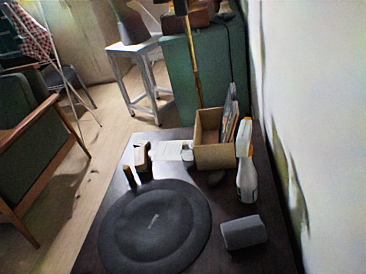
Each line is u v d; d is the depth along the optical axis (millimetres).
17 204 1285
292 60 406
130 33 1831
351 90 220
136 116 2351
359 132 214
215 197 651
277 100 576
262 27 681
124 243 601
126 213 674
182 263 528
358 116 212
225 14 1216
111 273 548
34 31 1774
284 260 488
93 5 2715
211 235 568
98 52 2990
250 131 528
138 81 3066
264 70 731
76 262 593
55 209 1600
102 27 2866
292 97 432
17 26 1791
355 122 219
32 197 1373
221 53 1180
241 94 1296
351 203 244
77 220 1481
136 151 840
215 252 534
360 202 225
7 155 1247
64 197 1673
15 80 1441
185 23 942
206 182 700
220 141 778
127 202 706
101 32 2835
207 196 660
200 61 1218
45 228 1489
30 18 1789
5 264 1350
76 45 2972
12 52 1606
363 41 194
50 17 2809
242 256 513
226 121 717
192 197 665
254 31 868
